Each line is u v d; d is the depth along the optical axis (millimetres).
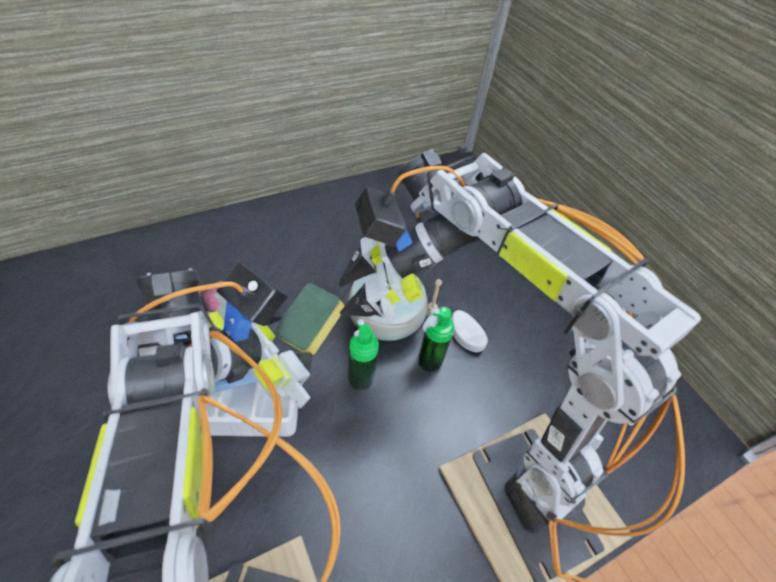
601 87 905
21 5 686
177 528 290
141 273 982
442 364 906
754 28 647
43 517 680
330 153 1163
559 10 938
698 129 762
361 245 692
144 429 362
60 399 795
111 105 849
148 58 820
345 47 973
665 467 812
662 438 846
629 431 849
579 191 1039
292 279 1007
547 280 462
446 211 554
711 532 1522
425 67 1100
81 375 827
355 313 632
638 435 846
